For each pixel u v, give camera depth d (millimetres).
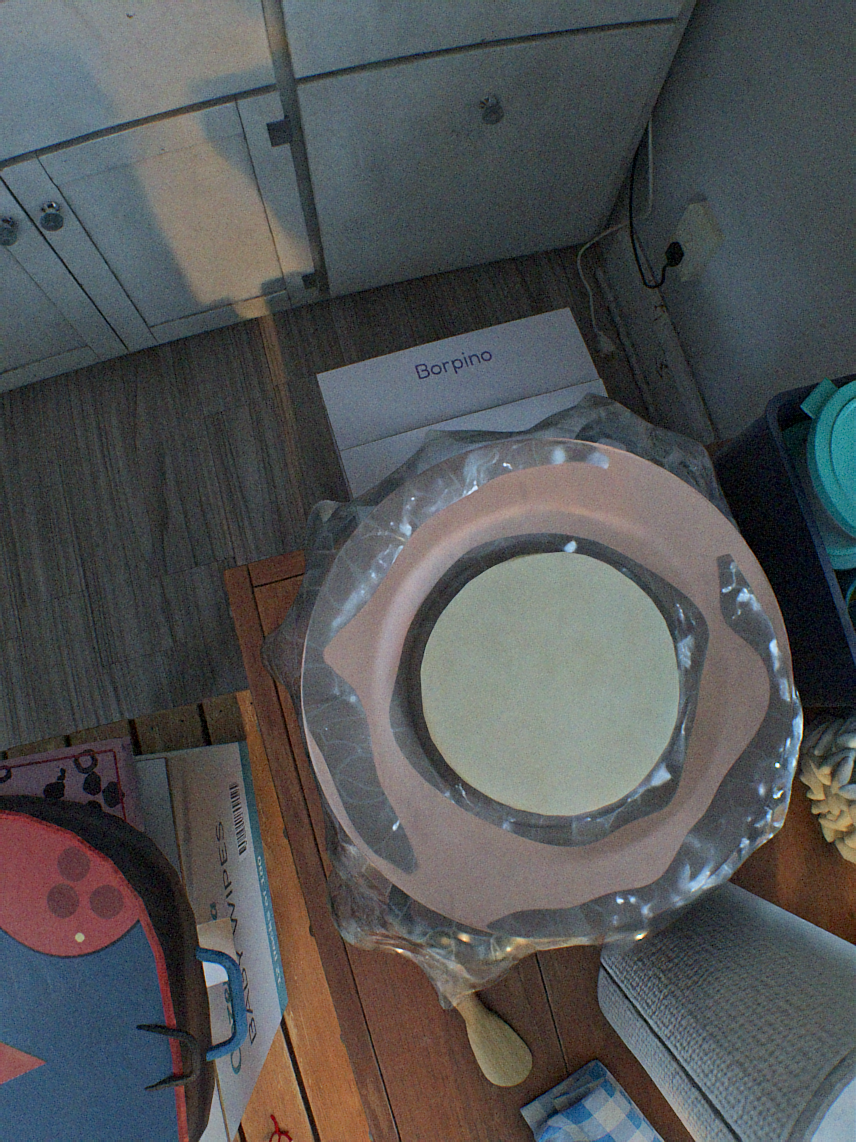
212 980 521
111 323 1197
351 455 1076
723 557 397
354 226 1131
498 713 383
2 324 1108
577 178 1141
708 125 973
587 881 369
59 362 1260
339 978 500
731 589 394
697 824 374
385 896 510
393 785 378
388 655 395
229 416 1414
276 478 1393
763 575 393
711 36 890
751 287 1006
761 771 376
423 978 500
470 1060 490
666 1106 483
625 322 1429
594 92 949
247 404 1419
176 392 1423
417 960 502
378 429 1090
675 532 400
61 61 692
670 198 1146
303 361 1434
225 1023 554
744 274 1013
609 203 1266
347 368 1112
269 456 1401
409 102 896
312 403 1419
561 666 386
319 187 1018
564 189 1164
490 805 389
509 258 1476
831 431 412
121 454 1401
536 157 1067
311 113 873
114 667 1331
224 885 636
